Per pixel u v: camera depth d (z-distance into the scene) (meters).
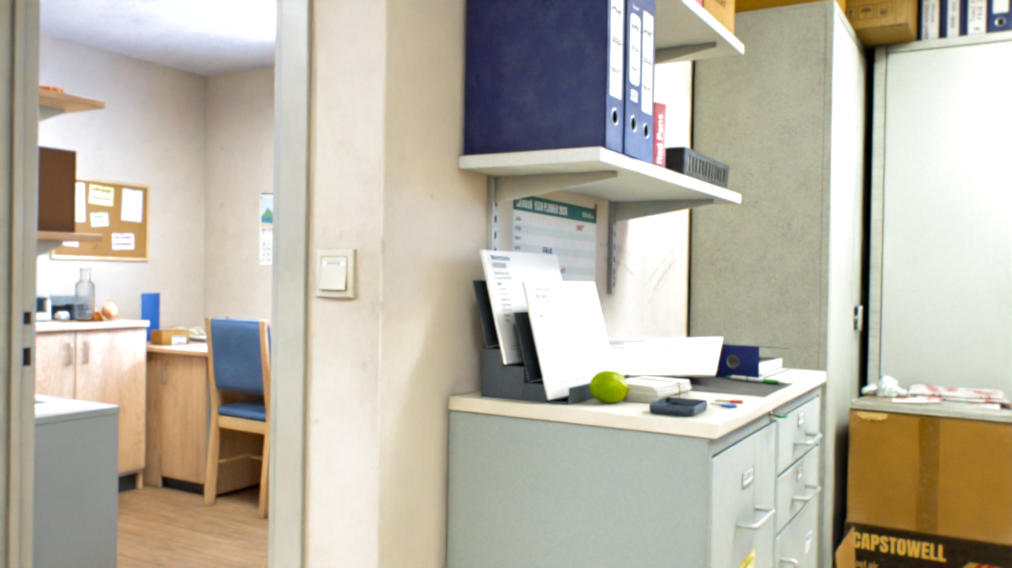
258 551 3.530
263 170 5.184
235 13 4.106
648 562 1.382
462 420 1.560
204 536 3.718
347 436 1.462
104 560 2.509
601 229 2.189
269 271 5.159
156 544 3.598
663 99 2.560
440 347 1.577
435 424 1.568
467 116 1.596
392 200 1.446
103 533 2.505
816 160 2.579
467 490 1.555
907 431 2.573
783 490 1.788
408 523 1.503
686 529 1.350
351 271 1.446
